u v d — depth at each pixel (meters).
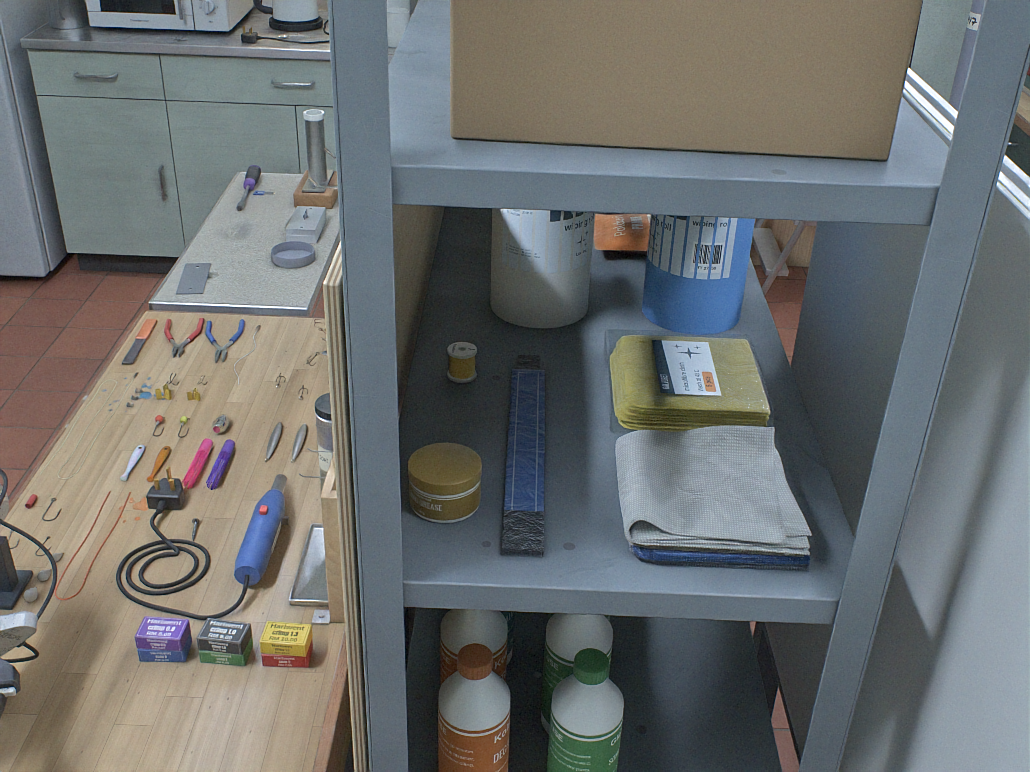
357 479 0.835
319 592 1.456
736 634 1.347
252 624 1.406
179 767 1.213
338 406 0.812
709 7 0.698
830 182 0.708
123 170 3.792
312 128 2.537
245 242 2.402
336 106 0.686
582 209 0.721
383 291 0.752
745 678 1.286
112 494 1.626
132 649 1.362
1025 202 0.839
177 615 1.415
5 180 3.731
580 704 1.045
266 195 2.636
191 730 1.258
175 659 1.343
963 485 0.913
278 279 2.253
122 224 3.895
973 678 0.883
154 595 1.445
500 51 0.721
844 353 1.242
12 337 3.628
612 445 1.066
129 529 1.559
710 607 0.896
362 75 0.676
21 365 3.478
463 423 1.090
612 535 0.948
